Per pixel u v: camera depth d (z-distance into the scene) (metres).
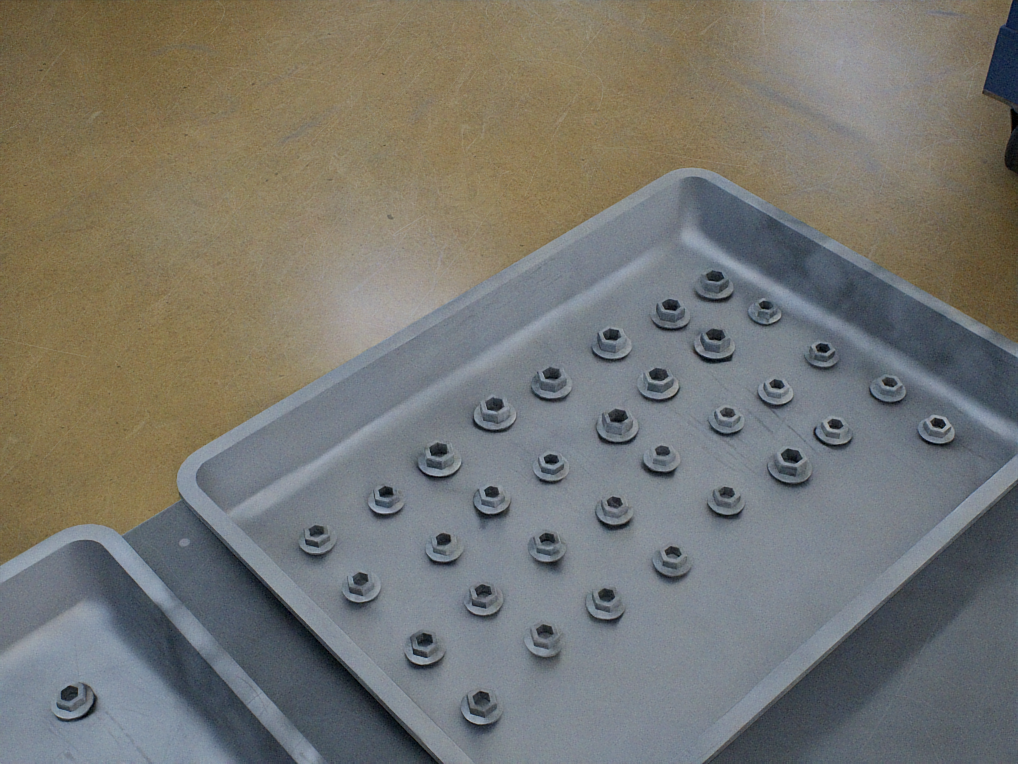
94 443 1.612
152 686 0.509
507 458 0.589
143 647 0.518
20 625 0.517
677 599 0.534
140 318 1.771
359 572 0.538
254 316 1.771
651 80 2.161
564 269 0.646
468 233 1.888
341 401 0.583
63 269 1.846
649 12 2.313
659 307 0.645
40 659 0.519
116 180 1.991
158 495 1.552
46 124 2.099
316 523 0.556
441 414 0.609
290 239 1.885
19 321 1.771
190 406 1.654
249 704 0.465
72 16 2.335
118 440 1.615
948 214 1.901
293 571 0.547
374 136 2.061
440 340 0.609
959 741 0.490
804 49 2.220
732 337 0.642
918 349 0.618
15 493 1.558
